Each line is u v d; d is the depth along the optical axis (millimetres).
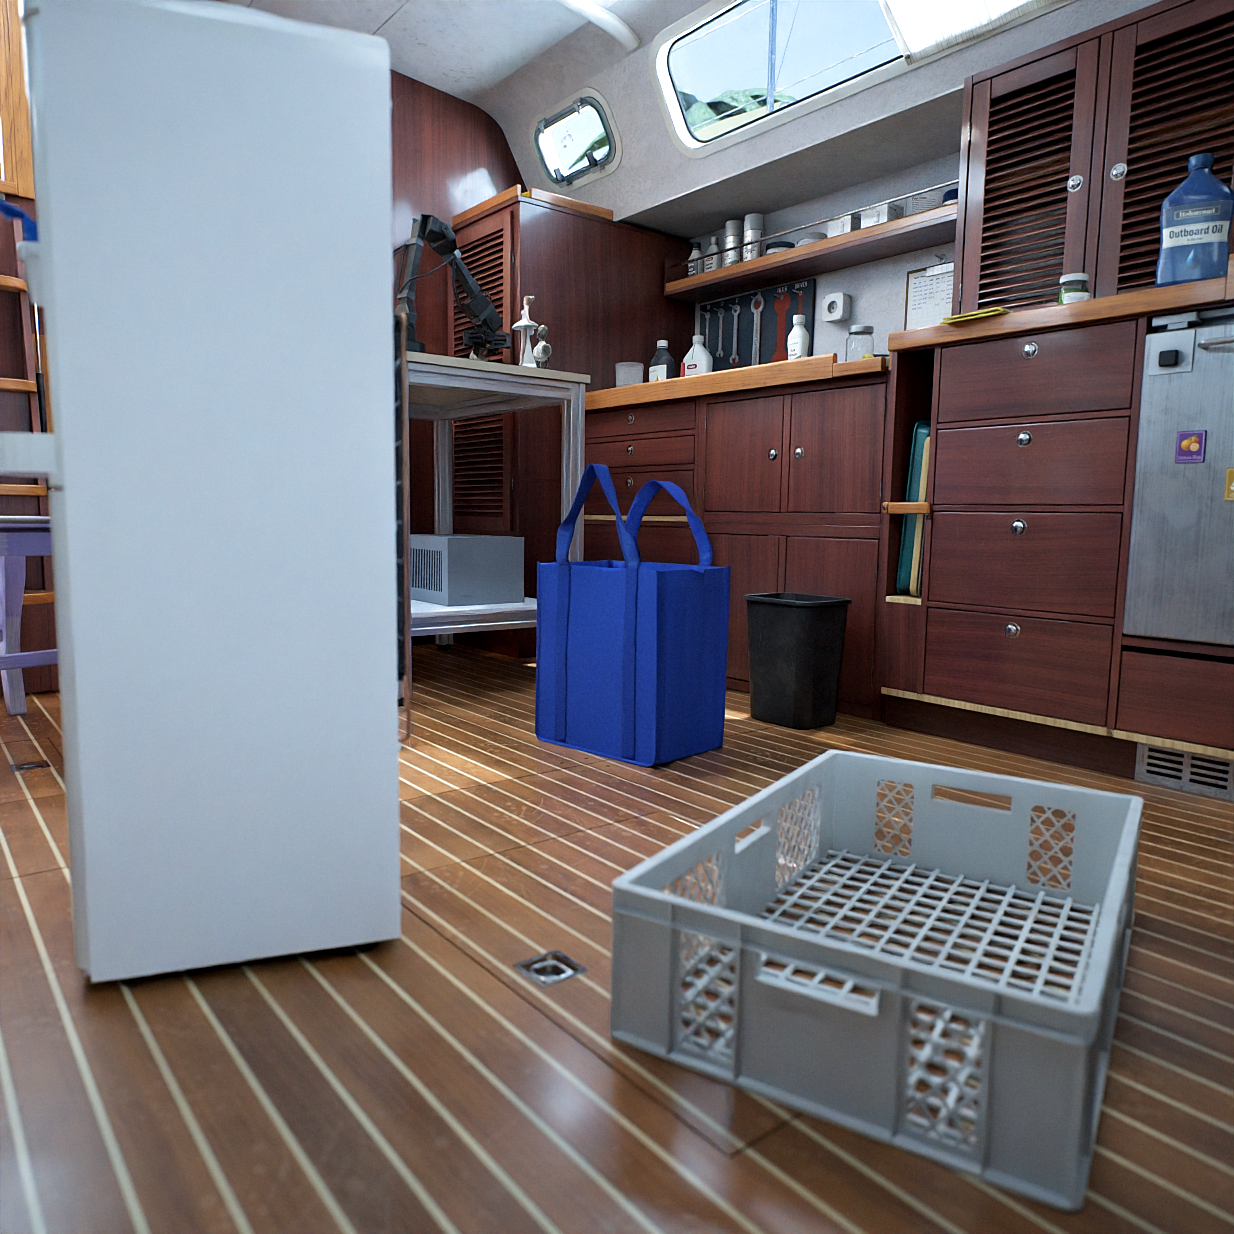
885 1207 649
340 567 943
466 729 2060
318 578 936
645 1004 839
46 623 2370
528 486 3031
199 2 849
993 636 1892
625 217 3176
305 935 972
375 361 932
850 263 2826
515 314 2964
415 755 1833
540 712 1966
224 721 920
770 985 758
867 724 2172
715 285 3121
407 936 1052
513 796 1578
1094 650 1735
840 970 729
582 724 1884
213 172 862
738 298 3224
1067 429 1749
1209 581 1564
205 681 909
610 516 2961
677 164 2898
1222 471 1540
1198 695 1601
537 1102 759
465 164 3282
